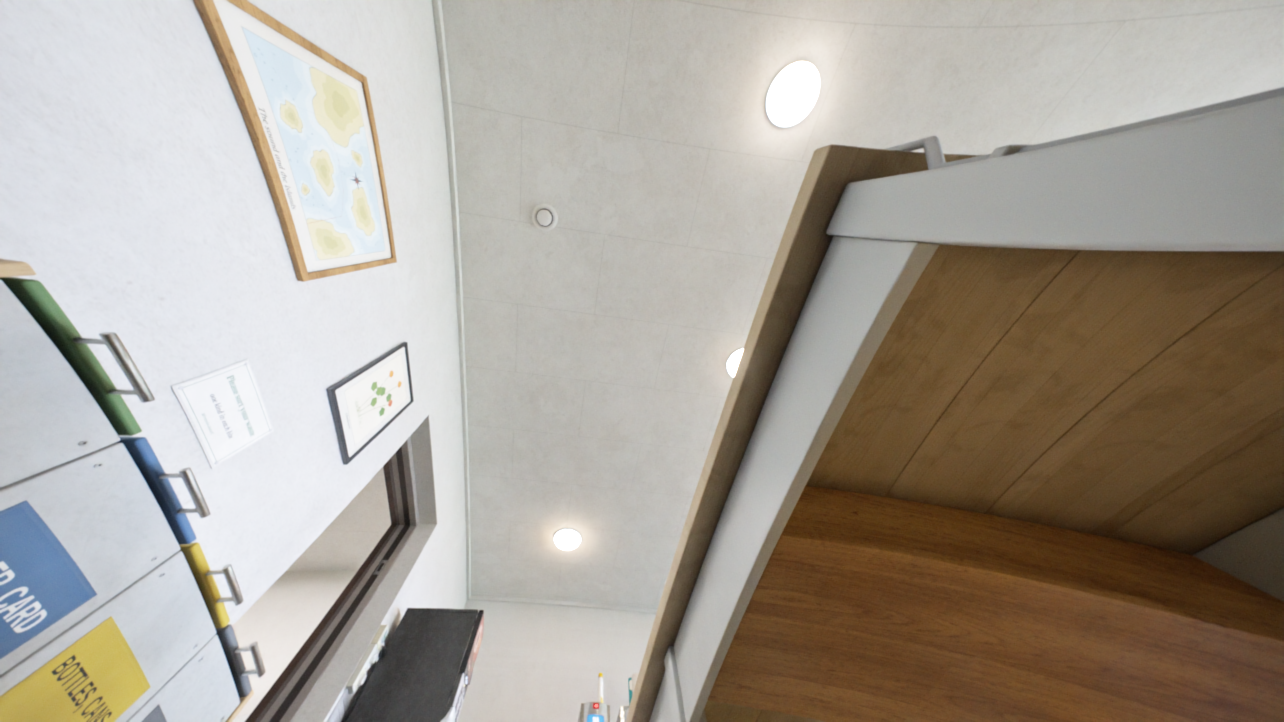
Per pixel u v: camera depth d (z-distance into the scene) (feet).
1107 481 1.857
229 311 3.201
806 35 6.089
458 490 9.859
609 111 6.469
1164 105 6.738
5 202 2.264
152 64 2.722
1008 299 1.476
